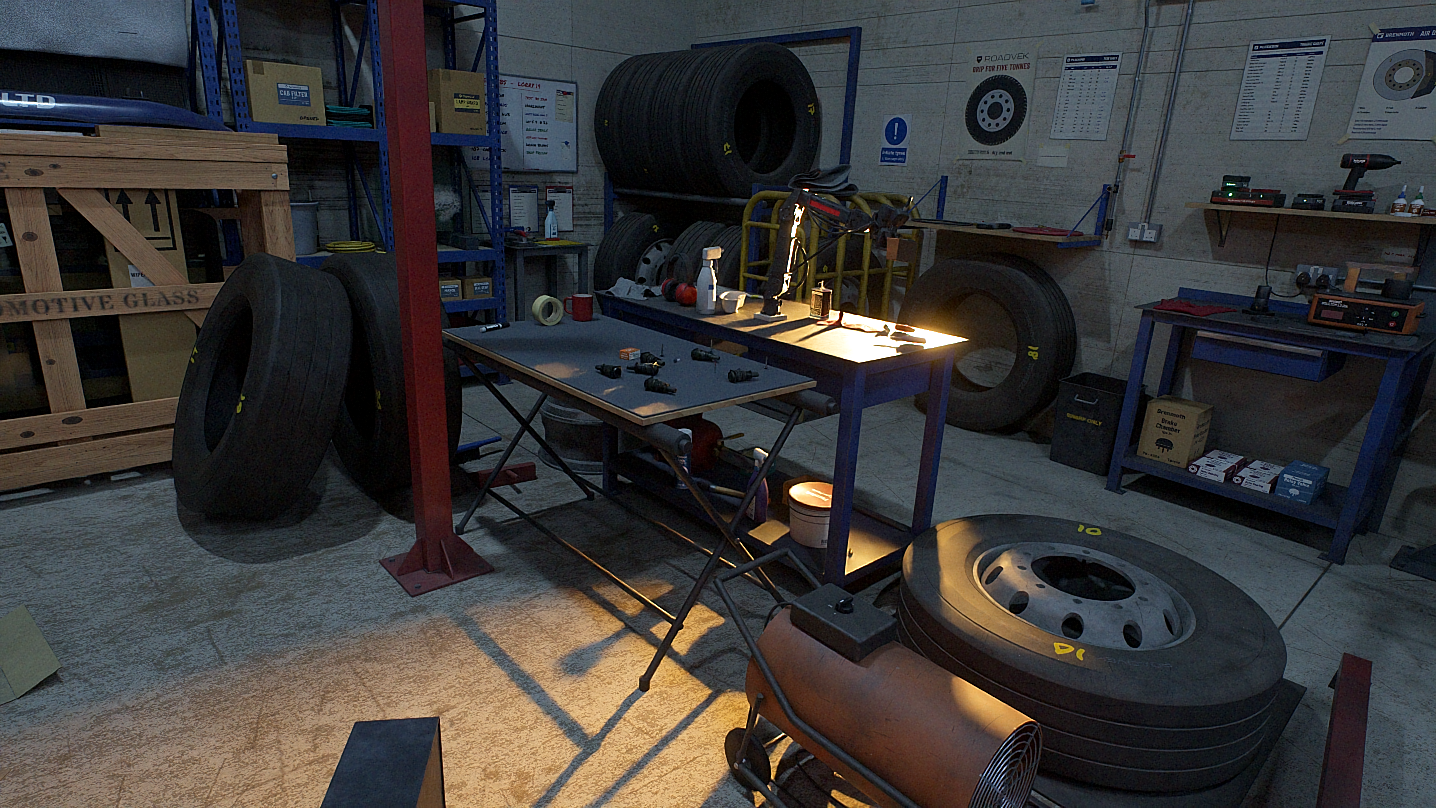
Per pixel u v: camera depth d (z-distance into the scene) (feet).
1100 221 13.507
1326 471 11.087
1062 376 14.076
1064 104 13.727
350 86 15.250
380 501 10.922
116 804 5.803
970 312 15.746
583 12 18.072
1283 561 10.453
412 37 7.521
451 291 15.517
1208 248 12.467
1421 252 10.588
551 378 7.499
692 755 6.552
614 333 9.425
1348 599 9.563
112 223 10.167
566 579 9.159
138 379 10.844
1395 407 10.862
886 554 9.001
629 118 17.423
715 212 20.797
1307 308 11.620
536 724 6.820
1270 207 11.196
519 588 8.923
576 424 11.941
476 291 15.901
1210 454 12.171
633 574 9.339
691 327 9.485
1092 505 11.944
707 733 6.812
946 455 13.744
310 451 9.194
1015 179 14.612
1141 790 6.224
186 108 12.120
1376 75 10.643
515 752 6.491
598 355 8.360
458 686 7.252
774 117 17.747
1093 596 8.315
